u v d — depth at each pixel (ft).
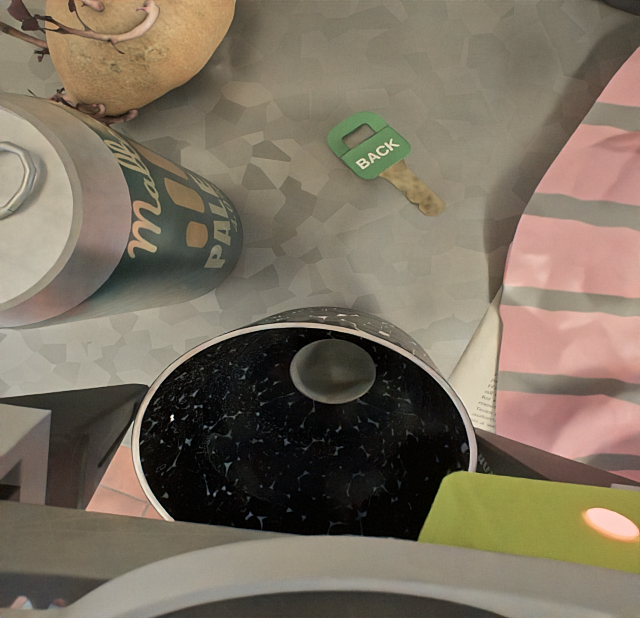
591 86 0.637
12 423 0.229
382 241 0.686
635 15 0.625
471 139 0.660
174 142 0.701
